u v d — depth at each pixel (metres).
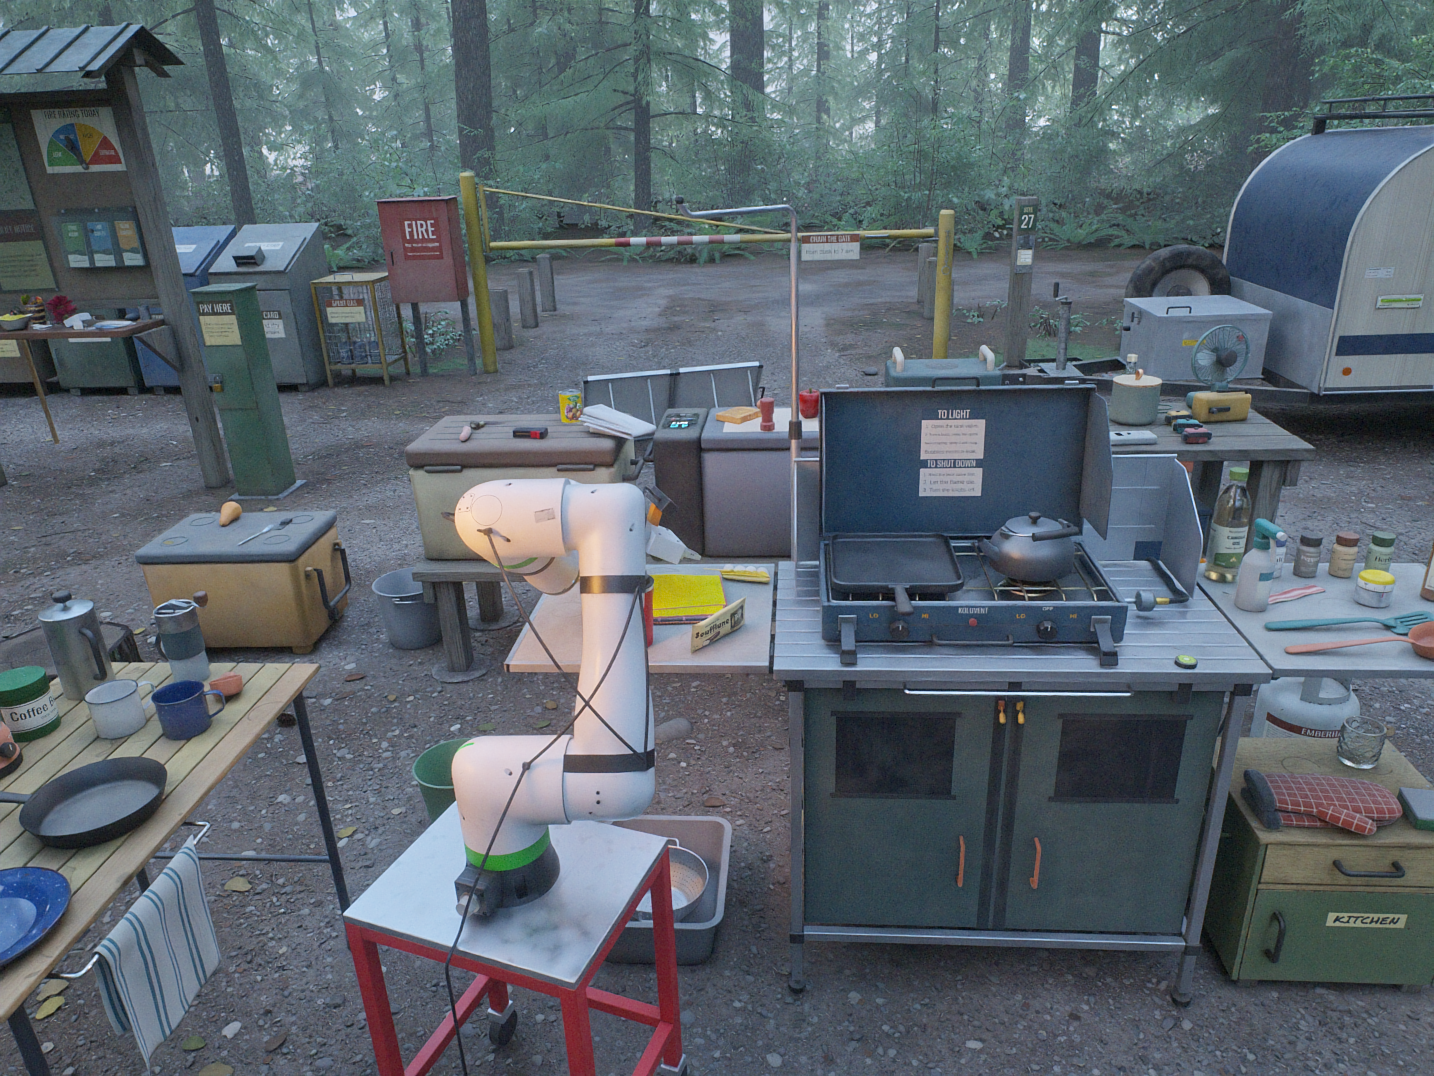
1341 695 2.526
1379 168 4.770
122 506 5.290
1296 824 1.961
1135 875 1.980
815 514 2.215
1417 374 4.966
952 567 1.961
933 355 7.741
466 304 7.792
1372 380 4.994
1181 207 14.679
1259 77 13.801
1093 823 1.940
